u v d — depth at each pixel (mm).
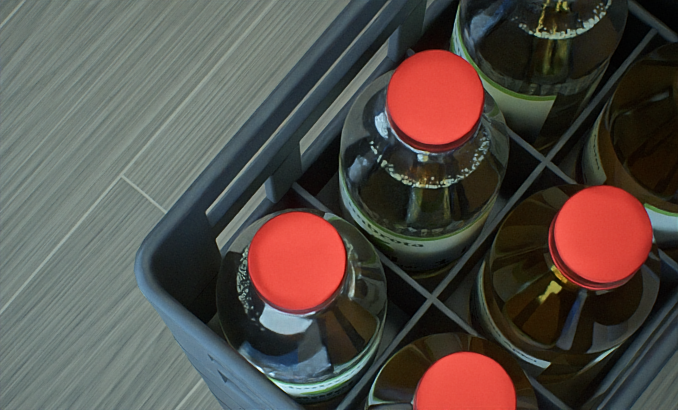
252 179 866
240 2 1689
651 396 1617
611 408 771
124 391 1616
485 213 931
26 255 1640
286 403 770
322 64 811
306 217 798
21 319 1628
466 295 1054
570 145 1032
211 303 1012
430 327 1028
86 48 1679
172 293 882
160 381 1618
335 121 977
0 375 1618
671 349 776
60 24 1684
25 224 1646
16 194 1651
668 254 1060
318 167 1000
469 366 788
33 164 1657
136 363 1621
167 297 779
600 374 1013
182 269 870
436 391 786
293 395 966
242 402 983
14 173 1655
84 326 1627
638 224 801
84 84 1672
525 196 1000
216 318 1051
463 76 812
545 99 939
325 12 1687
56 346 1623
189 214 791
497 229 990
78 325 1627
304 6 1689
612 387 849
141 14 1686
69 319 1628
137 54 1678
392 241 943
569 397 1043
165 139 1662
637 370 775
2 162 1657
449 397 785
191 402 1614
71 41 1680
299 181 979
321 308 806
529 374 946
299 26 1685
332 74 877
